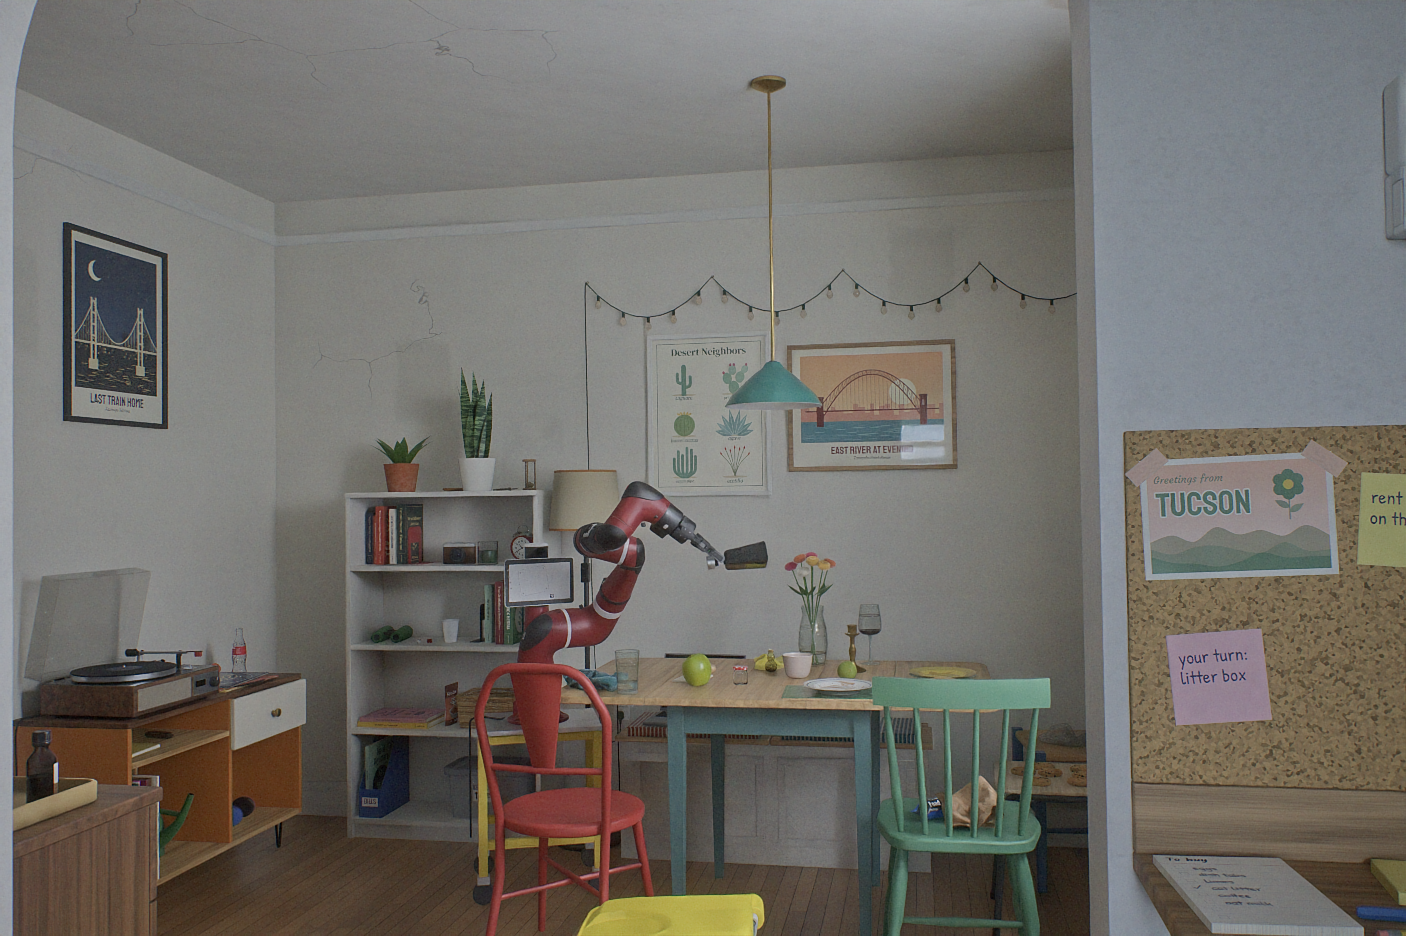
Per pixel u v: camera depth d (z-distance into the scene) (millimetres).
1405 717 926
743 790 4087
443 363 4730
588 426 4607
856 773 3192
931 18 3081
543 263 4657
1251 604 949
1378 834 926
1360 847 928
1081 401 1089
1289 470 945
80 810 1587
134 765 3368
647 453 4559
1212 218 973
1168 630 961
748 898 2494
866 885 3185
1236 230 970
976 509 4315
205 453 4388
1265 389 963
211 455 4425
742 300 4500
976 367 4326
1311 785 938
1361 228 951
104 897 1602
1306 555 941
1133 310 984
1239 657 949
